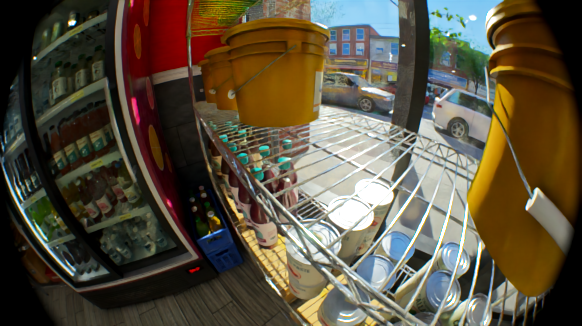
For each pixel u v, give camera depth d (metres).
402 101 2.623
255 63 0.260
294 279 0.298
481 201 0.085
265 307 0.741
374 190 0.402
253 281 0.900
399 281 0.693
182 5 0.588
